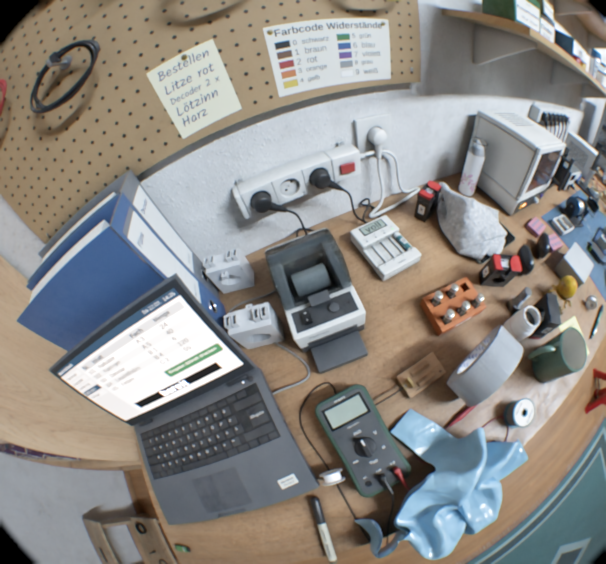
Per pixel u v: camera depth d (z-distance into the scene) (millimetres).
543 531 334
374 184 548
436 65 321
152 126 252
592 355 272
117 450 357
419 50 275
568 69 228
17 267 250
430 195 467
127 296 273
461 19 211
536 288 390
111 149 241
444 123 455
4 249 202
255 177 414
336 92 322
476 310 376
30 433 152
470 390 263
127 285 261
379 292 459
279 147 392
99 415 366
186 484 298
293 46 236
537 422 262
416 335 403
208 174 377
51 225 252
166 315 276
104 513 516
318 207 543
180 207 400
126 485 815
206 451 330
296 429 355
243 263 472
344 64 281
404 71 311
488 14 141
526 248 390
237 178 408
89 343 240
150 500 813
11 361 177
